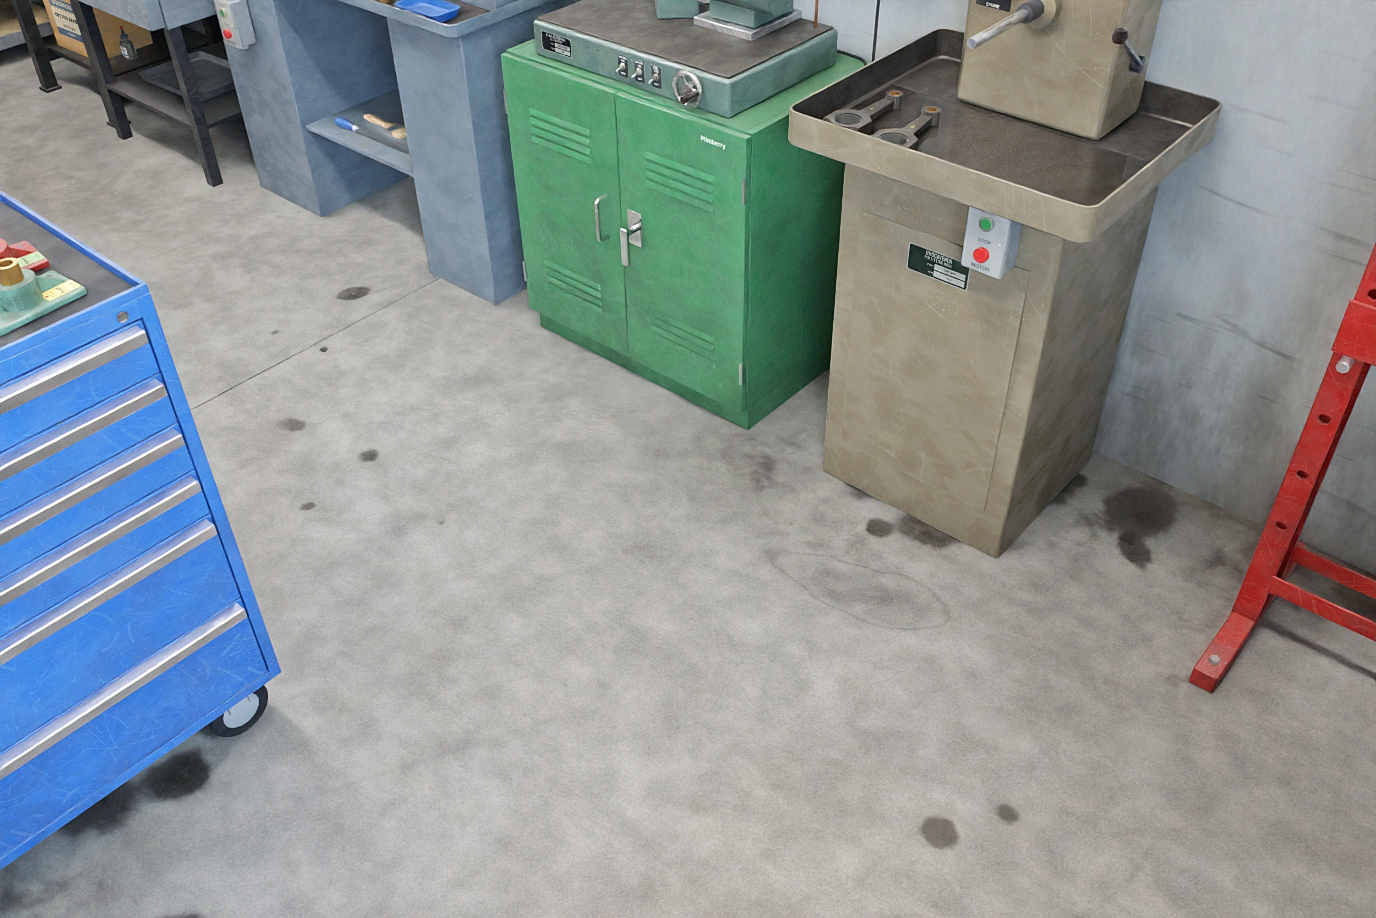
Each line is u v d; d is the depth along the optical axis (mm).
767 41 2676
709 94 2569
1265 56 2232
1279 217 2364
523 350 3327
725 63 2582
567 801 2204
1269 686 2379
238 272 3679
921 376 2537
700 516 2794
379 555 2711
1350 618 2291
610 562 2682
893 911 2025
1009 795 2197
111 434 1766
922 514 2750
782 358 3010
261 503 2853
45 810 1955
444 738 2318
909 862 2096
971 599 2577
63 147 4398
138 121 4561
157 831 2166
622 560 2686
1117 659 2441
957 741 2292
